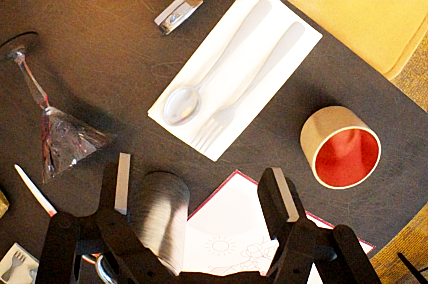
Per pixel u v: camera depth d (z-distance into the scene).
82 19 0.402
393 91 0.412
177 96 0.402
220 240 0.428
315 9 0.709
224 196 0.421
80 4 0.400
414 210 0.431
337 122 0.350
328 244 0.127
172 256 0.262
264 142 0.416
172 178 0.406
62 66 0.406
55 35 0.403
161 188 0.373
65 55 0.405
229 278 0.101
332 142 0.416
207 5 0.402
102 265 0.252
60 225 0.098
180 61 0.407
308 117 0.414
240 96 0.395
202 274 0.100
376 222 0.431
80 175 0.420
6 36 0.403
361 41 0.713
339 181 0.353
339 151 0.416
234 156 0.417
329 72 0.409
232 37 0.400
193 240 0.428
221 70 0.403
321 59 0.408
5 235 0.434
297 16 0.399
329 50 0.407
